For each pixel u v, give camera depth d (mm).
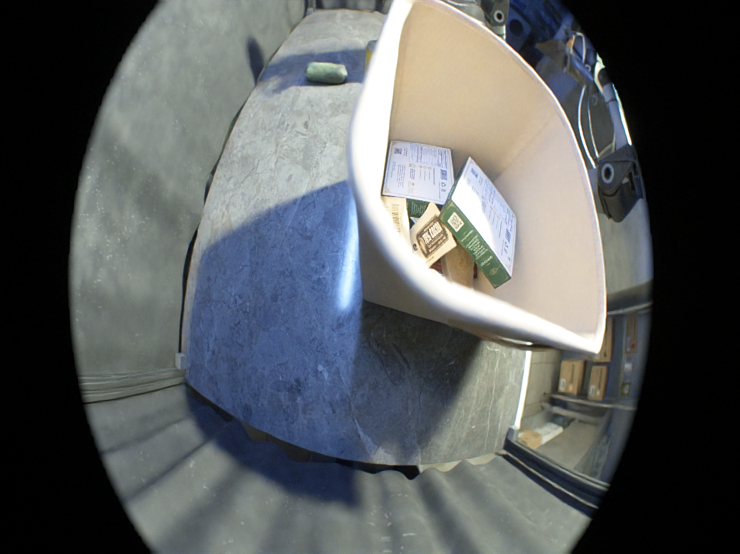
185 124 254
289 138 433
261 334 370
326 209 411
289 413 353
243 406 346
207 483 159
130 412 111
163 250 285
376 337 383
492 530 142
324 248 400
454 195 225
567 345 63
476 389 376
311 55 491
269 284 385
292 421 351
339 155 431
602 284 77
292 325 377
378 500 265
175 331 336
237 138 431
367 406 364
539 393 1089
